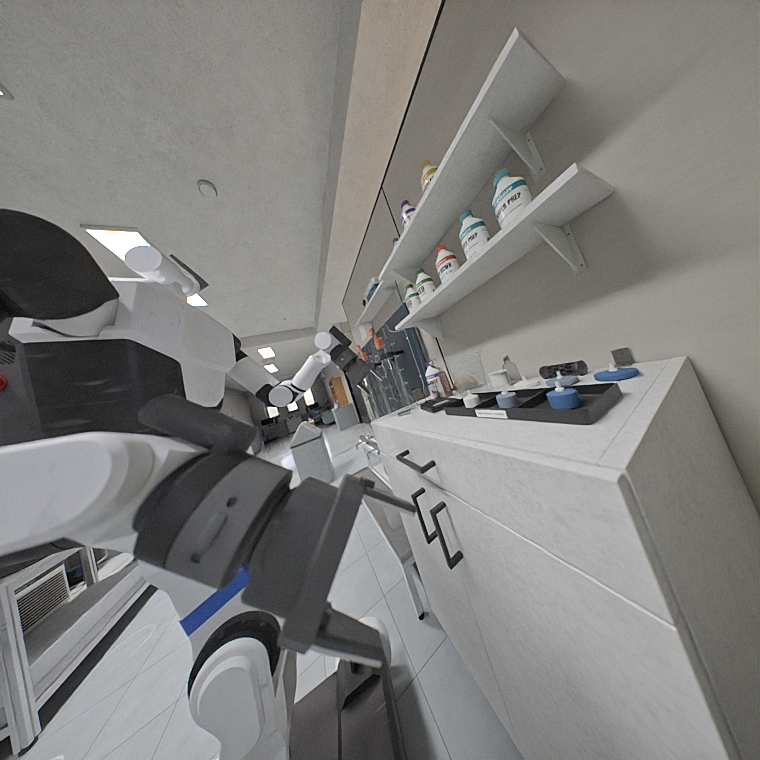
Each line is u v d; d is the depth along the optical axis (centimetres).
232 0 81.9
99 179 118.8
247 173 139.2
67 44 79.8
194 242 174.2
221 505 14.0
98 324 29.4
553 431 26.1
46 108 91.5
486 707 53.9
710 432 32.2
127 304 31.2
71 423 29.5
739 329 32.2
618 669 19.9
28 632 121.6
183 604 33.2
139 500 13.8
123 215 139.4
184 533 12.9
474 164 52.0
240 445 18.7
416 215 62.5
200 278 48.8
